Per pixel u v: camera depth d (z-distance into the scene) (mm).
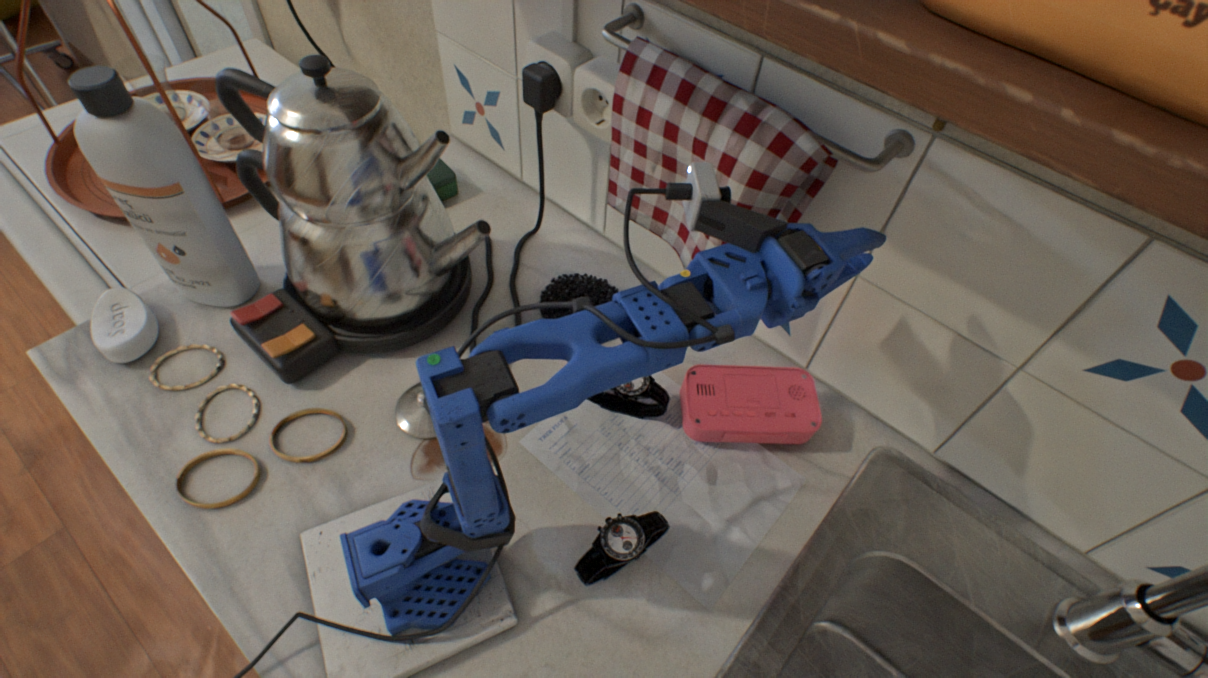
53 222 844
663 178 591
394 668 485
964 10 251
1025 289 488
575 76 637
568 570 555
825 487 623
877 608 650
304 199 551
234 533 554
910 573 588
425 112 956
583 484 606
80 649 1269
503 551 561
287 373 628
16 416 1571
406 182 574
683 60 523
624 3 590
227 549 545
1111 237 428
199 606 1333
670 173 582
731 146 510
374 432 625
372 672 482
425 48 858
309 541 540
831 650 692
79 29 2247
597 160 743
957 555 587
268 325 651
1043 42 239
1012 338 519
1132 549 557
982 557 587
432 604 499
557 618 530
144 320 657
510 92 780
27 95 829
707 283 436
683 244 613
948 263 519
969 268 509
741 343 729
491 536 476
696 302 407
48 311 1774
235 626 509
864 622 678
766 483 621
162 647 1282
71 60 2488
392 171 566
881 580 618
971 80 241
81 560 1373
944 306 544
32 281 1836
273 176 553
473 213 833
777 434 618
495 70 775
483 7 724
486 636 509
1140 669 536
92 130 531
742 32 530
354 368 669
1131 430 496
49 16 2414
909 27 259
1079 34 229
